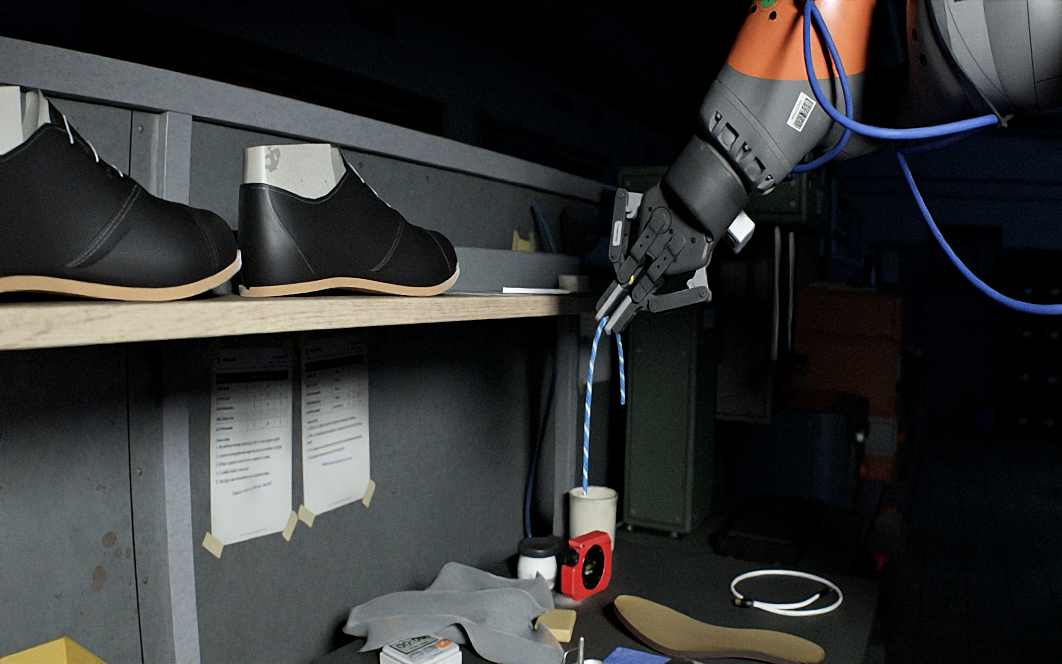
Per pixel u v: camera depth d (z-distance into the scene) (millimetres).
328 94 4652
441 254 829
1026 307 511
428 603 1017
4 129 425
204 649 942
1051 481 5857
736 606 1110
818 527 1792
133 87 804
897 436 2910
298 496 1099
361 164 1191
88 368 791
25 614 712
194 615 908
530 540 1203
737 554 1592
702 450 1801
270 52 4357
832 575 1221
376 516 1257
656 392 1777
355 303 667
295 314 604
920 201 639
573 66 7590
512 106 6685
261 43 4205
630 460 1813
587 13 7920
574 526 1340
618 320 771
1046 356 7973
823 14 649
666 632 1004
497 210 1553
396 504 1303
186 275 534
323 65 4702
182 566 893
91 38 5448
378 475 1259
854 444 2305
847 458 2297
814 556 1593
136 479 852
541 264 1290
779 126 684
